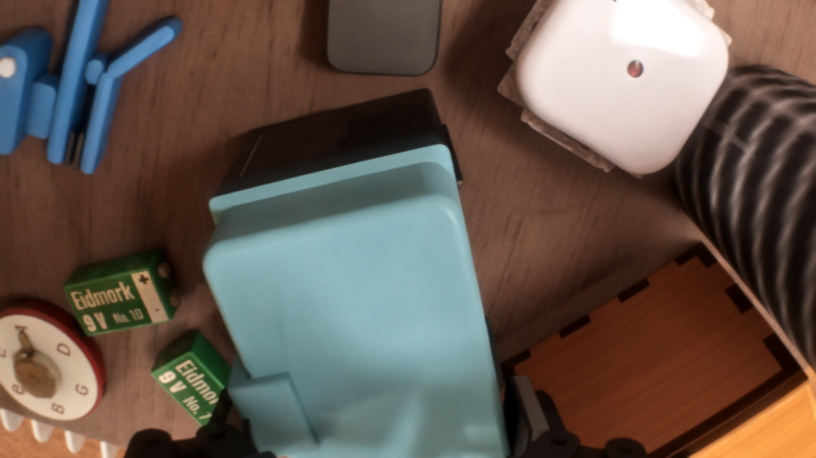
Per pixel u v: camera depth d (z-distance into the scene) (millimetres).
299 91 239
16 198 249
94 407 286
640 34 196
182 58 230
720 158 209
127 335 281
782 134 186
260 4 224
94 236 259
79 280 250
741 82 224
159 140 243
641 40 197
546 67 198
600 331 272
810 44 237
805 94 200
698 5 203
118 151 244
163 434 170
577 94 202
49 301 272
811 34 235
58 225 256
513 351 293
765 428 191
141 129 241
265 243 165
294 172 190
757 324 218
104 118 219
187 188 252
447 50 235
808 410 190
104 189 250
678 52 199
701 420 203
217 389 273
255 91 238
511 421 209
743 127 204
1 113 203
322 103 241
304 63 234
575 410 245
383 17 209
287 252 166
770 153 185
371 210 164
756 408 191
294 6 225
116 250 262
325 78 237
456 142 250
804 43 236
